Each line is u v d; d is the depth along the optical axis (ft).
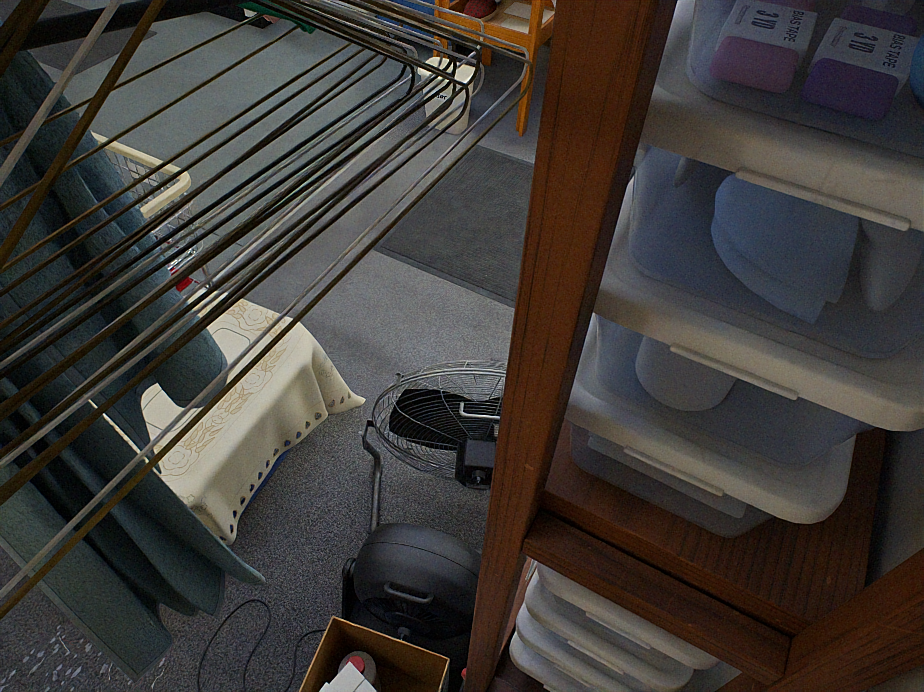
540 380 1.238
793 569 1.640
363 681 4.433
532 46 9.757
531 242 1.008
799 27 1.019
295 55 12.433
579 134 0.839
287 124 1.043
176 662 5.450
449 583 4.796
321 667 4.829
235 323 6.230
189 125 10.747
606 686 2.680
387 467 6.710
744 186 1.270
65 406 0.675
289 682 5.364
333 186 9.787
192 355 1.809
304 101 11.351
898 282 1.159
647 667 2.386
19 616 5.650
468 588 4.873
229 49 12.509
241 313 6.288
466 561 4.948
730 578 1.620
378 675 5.420
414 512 6.395
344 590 5.327
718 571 1.631
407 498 6.490
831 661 1.400
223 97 11.355
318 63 1.193
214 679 5.375
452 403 5.484
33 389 0.702
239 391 5.749
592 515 1.729
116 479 0.660
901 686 1.369
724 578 1.621
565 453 1.840
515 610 3.507
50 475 1.628
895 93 0.948
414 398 5.431
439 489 6.565
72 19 0.819
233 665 5.448
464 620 4.915
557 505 1.787
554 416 1.310
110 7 0.462
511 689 3.255
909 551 1.588
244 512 6.340
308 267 8.621
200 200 9.472
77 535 0.597
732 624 1.643
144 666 2.560
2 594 0.584
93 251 1.500
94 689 5.300
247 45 12.638
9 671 5.367
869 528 1.720
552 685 3.019
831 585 1.617
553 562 1.781
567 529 1.796
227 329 6.195
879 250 1.152
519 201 9.655
